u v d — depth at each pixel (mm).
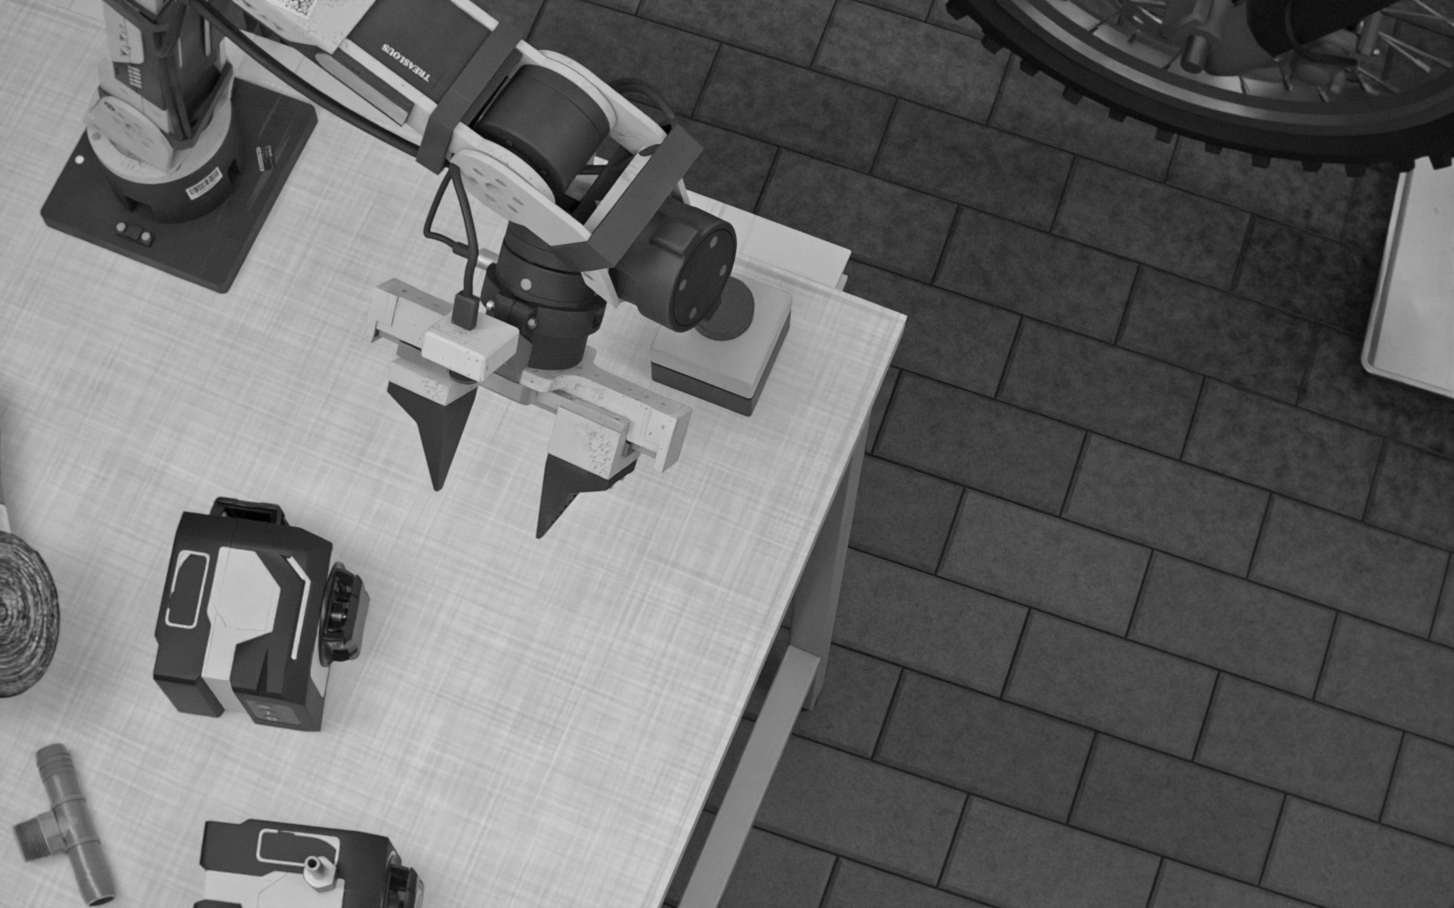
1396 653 2467
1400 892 2381
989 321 2587
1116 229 2624
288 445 1576
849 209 2629
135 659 1526
